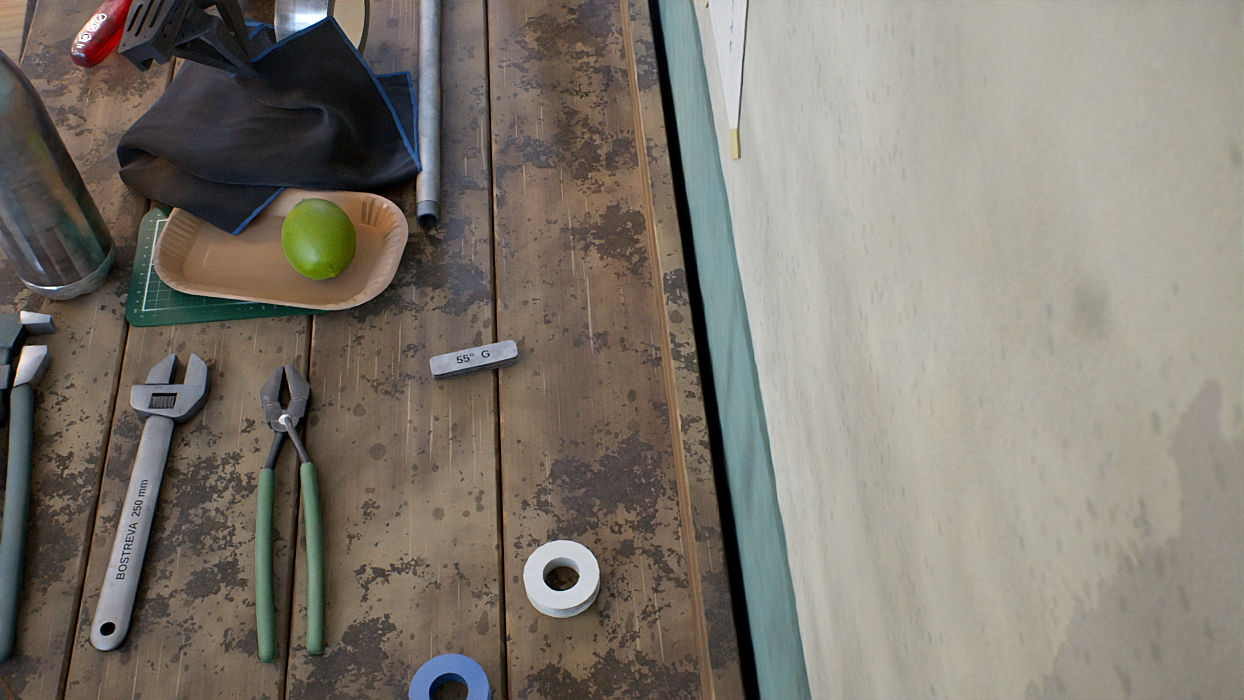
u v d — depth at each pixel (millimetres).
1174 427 199
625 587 931
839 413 469
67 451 1008
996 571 296
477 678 878
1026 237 258
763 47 579
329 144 1133
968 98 288
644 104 1087
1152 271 202
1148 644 215
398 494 979
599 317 1072
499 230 1129
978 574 310
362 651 907
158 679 899
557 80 1237
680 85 1019
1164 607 208
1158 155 197
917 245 342
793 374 568
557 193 1153
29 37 1289
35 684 899
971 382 303
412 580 938
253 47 1193
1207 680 195
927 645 366
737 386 789
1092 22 218
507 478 985
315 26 1159
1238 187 174
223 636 916
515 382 1036
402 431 1012
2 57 934
